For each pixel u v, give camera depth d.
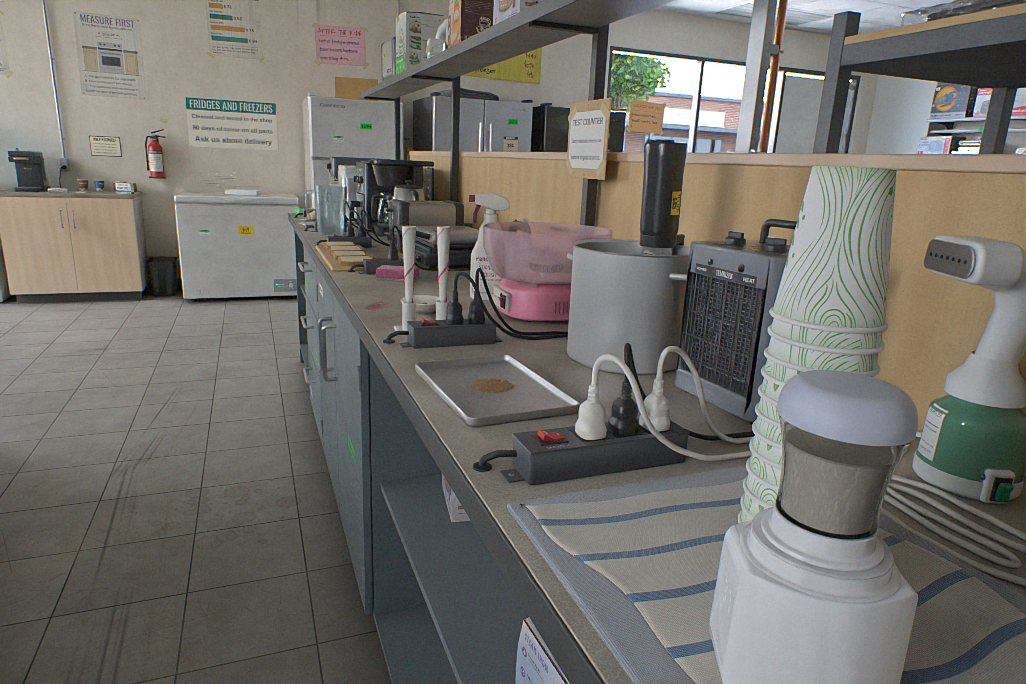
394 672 1.480
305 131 5.697
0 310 4.934
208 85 5.615
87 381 3.542
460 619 1.111
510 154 2.283
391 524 1.610
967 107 7.195
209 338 4.445
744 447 0.836
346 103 5.317
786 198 1.128
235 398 3.393
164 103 5.532
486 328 1.244
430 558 1.277
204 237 5.340
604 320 1.094
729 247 0.922
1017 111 6.641
